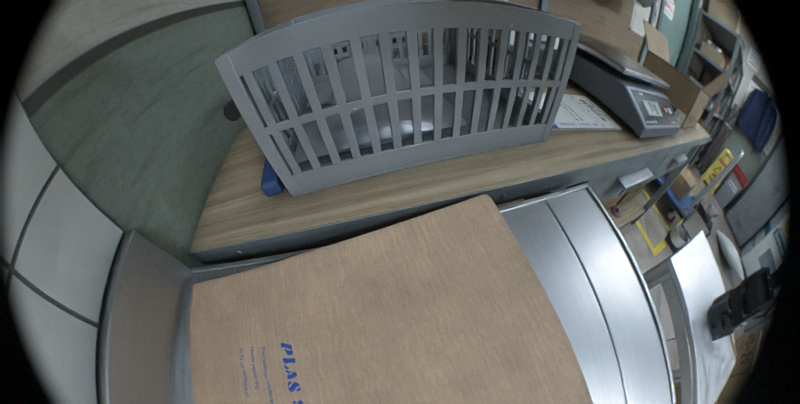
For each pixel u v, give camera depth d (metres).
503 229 0.173
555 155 0.227
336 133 0.286
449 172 0.226
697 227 0.468
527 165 0.221
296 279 0.167
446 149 0.225
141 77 0.123
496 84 0.171
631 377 0.071
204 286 0.166
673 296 0.179
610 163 0.215
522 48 0.143
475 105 0.187
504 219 0.185
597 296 0.126
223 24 0.283
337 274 0.166
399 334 0.136
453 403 0.102
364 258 0.172
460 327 0.134
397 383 0.115
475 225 0.178
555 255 0.156
